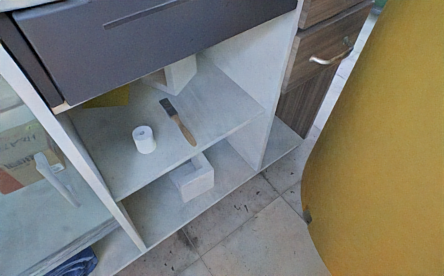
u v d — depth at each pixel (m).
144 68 0.399
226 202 1.113
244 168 1.086
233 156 1.121
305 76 0.734
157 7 0.348
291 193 1.138
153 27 0.364
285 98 1.142
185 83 0.861
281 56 0.652
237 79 0.863
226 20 0.435
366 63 0.659
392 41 0.547
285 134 1.191
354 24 0.710
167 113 0.780
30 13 0.278
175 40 0.400
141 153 0.711
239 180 1.053
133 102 0.824
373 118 0.605
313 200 0.971
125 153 0.711
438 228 0.519
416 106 0.486
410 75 0.493
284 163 1.227
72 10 0.293
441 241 0.527
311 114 1.060
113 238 0.922
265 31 0.657
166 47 0.398
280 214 1.083
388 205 0.603
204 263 0.979
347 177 0.731
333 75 0.898
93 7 0.304
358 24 0.724
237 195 1.132
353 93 0.713
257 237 1.029
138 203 0.997
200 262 0.977
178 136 0.745
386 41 0.571
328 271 0.959
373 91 0.606
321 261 0.979
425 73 0.463
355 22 0.706
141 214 0.972
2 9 0.266
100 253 0.893
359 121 0.663
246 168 1.086
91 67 0.348
